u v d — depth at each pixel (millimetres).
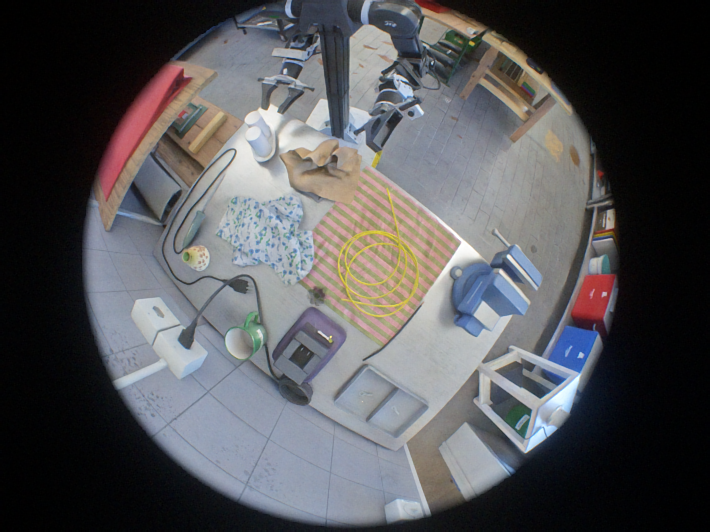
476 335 491
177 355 332
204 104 832
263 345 549
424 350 576
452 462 1106
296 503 223
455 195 1476
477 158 1494
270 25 1360
